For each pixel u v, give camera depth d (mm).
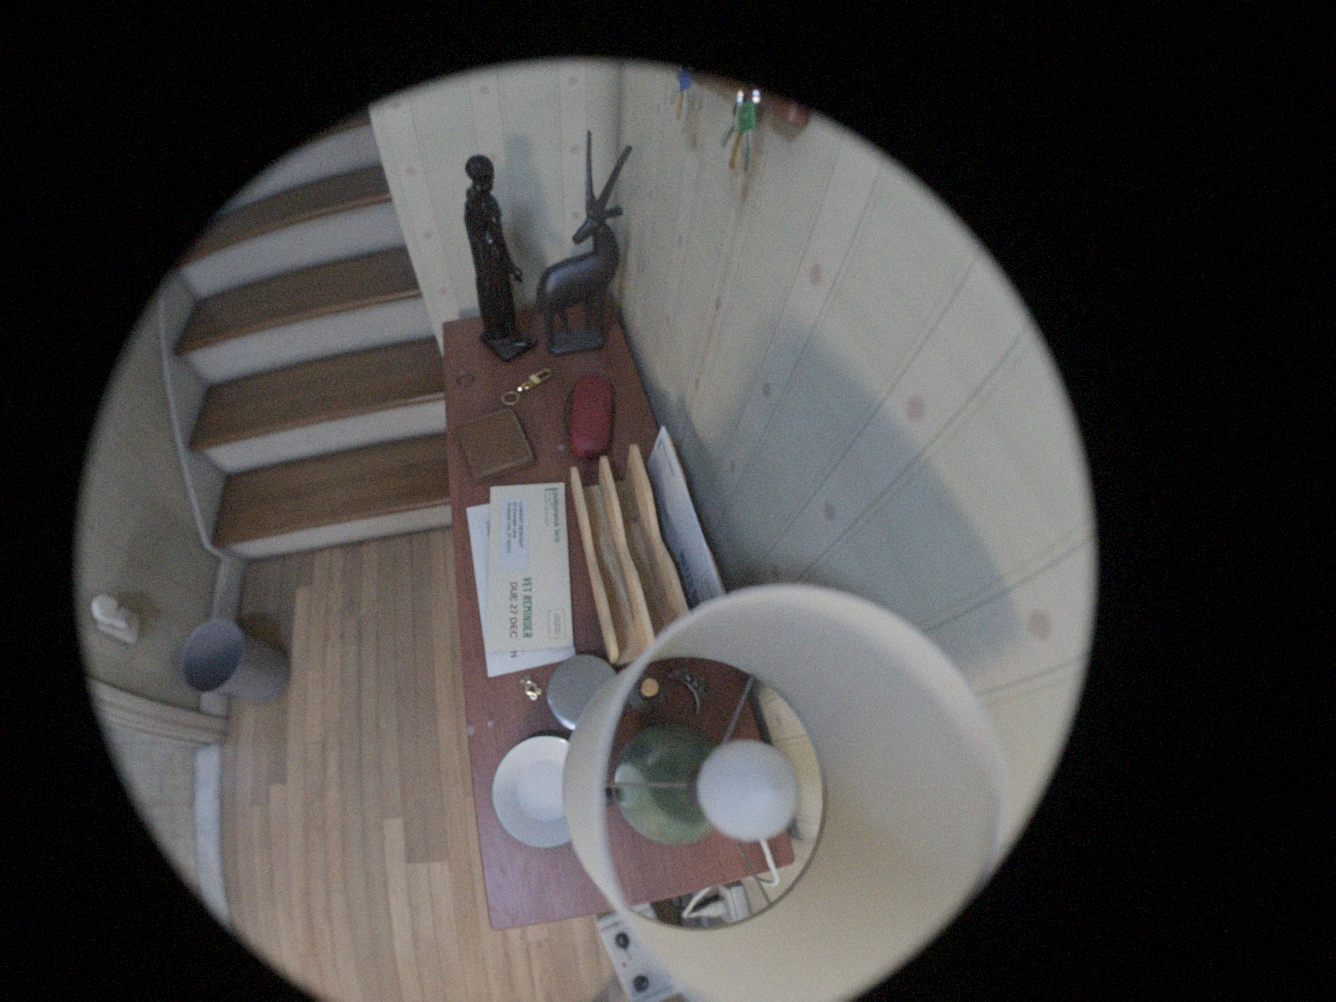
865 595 301
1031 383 156
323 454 1442
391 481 1389
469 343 772
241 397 1317
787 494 382
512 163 630
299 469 1418
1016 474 175
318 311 1209
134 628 940
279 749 1214
